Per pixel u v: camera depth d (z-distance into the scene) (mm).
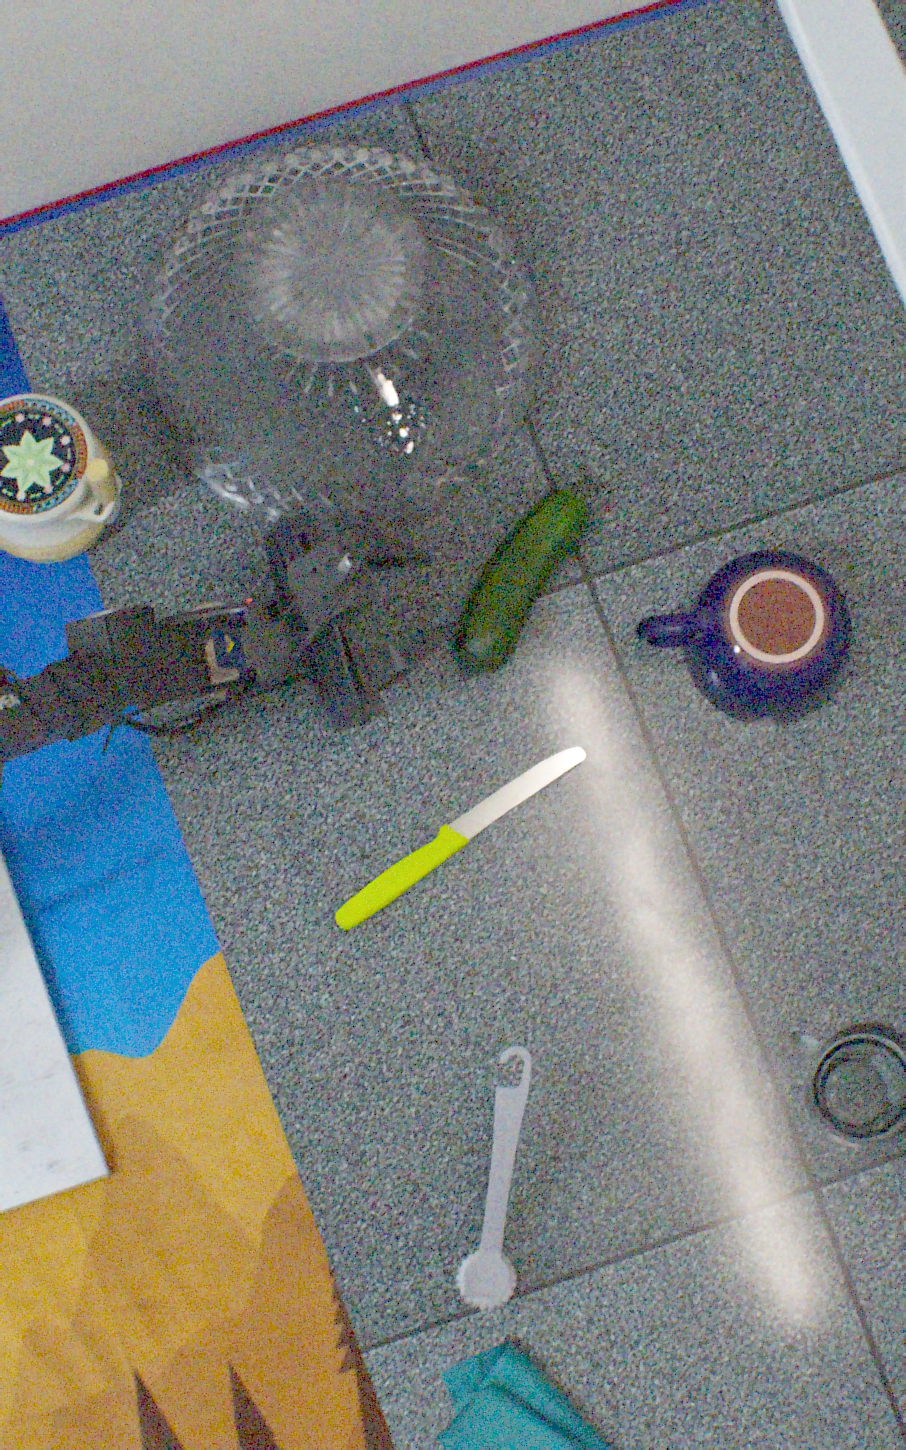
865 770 2199
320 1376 2116
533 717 2208
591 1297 2124
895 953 2172
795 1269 2127
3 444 2140
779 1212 2135
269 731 2208
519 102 2305
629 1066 2157
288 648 2070
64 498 2132
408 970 2172
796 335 2266
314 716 2210
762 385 2258
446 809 2195
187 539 2237
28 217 2291
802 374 2260
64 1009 2170
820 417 2253
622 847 2189
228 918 2180
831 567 2230
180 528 2239
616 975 2170
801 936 2175
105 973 2175
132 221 2288
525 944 2175
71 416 2144
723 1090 2153
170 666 2025
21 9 1974
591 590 2227
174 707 2212
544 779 2192
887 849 2187
